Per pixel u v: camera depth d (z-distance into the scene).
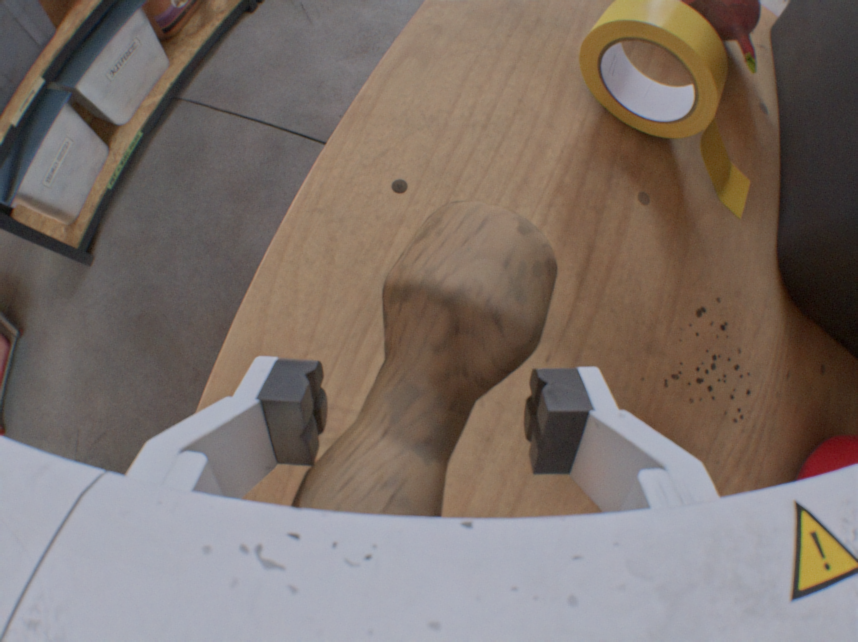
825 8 0.163
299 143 1.167
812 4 0.181
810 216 0.197
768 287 0.235
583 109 0.240
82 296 1.079
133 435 1.046
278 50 1.204
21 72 0.553
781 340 0.231
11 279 1.064
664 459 0.066
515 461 0.214
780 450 0.223
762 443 0.223
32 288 1.068
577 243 0.229
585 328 0.224
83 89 0.799
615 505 0.077
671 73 0.250
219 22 1.104
